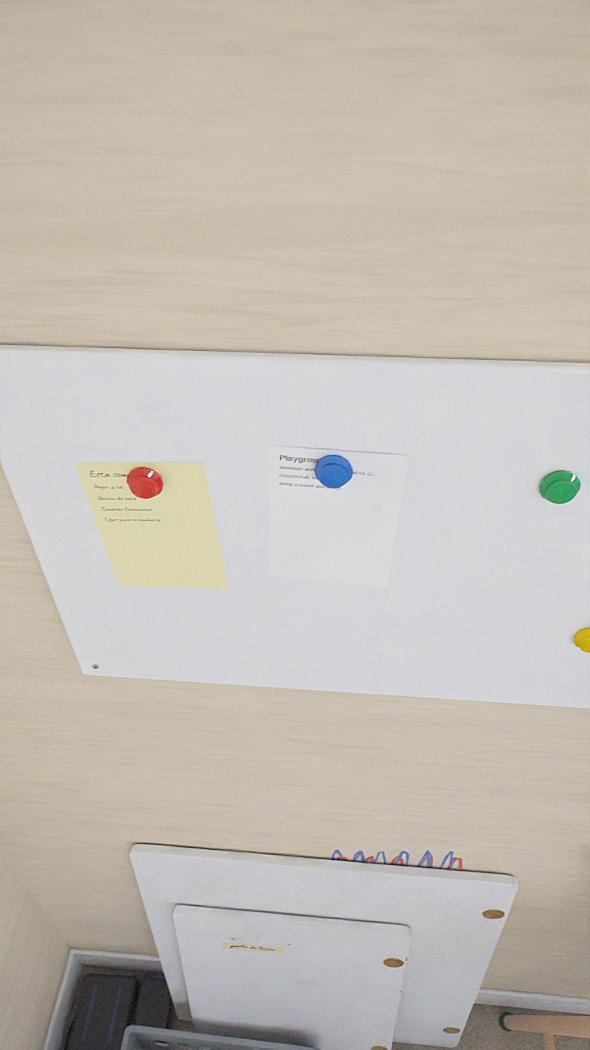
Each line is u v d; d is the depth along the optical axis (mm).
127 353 492
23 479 580
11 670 803
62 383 511
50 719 872
